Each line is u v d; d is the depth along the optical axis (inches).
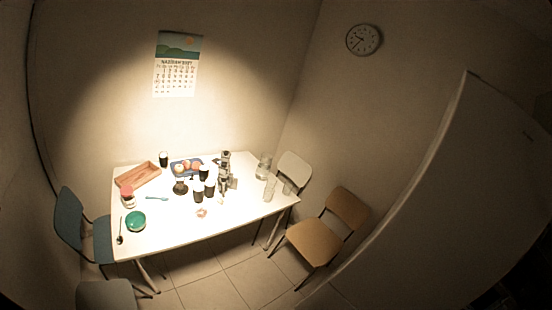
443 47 25.18
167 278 40.41
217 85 46.93
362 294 25.29
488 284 7.52
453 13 18.66
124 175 34.11
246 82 52.26
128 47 25.92
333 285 30.70
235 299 42.17
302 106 65.15
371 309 23.44
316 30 53.75
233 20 37.87
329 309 31.73
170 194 36.95
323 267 60.01
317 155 63.09
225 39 40.14
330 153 58.81
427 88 32.01
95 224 29.48
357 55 43.90
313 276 55.68
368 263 24.68
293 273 55.49
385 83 40.79
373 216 48.61
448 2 18.10
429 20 25.16
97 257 23.21
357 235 53.29
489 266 8.42
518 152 6.67
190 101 44.41
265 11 40.95
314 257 44.90
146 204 31.81
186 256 49.83
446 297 12.83
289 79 62.04
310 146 64.99
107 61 24.10
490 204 10.13
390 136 42.53
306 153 66.87
